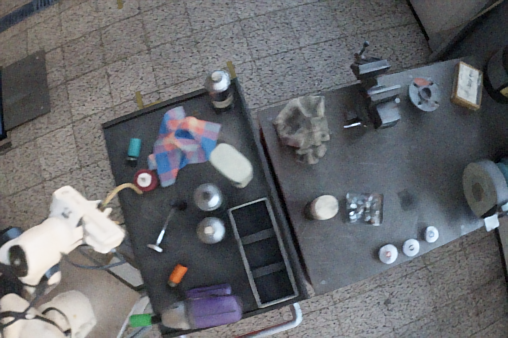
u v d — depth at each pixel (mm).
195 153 1164
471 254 2087
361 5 2315
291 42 2271
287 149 1301
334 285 1238
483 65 1354
